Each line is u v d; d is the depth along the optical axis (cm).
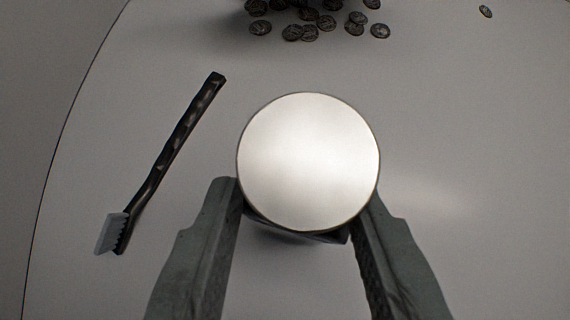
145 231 23.9
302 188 6.9
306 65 27.6
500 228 23.6
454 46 28.5
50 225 23.8
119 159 25.5
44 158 24.2
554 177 24.7
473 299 22.1
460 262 23.0
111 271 22.9
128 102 26.9
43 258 22.9
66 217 24.1
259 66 27.6
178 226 24.1
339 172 7.0
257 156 7.1
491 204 24.2
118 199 24.6
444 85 27.2
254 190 6.9
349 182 6.9
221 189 9.7
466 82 27.3
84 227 23.9
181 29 29.0
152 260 23.3
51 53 21.5
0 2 13.8
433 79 27.3
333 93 26.8
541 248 22.9
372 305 6.3
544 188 24.5
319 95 7.4
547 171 24.9
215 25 29.0
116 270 23.0
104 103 27.0
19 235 21.3
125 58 28.3
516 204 24.1
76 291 22.2
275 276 23.1
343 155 7.1
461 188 24.7
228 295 22.7
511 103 26.9
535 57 28.7
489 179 24.8
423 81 27.3
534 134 26.0
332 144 7.1
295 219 6.7
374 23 29.0
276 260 23.4
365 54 27.9
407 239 6.8
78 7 22.7
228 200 9.2
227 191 9.7
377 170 7.0
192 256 6.7
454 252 23.3
